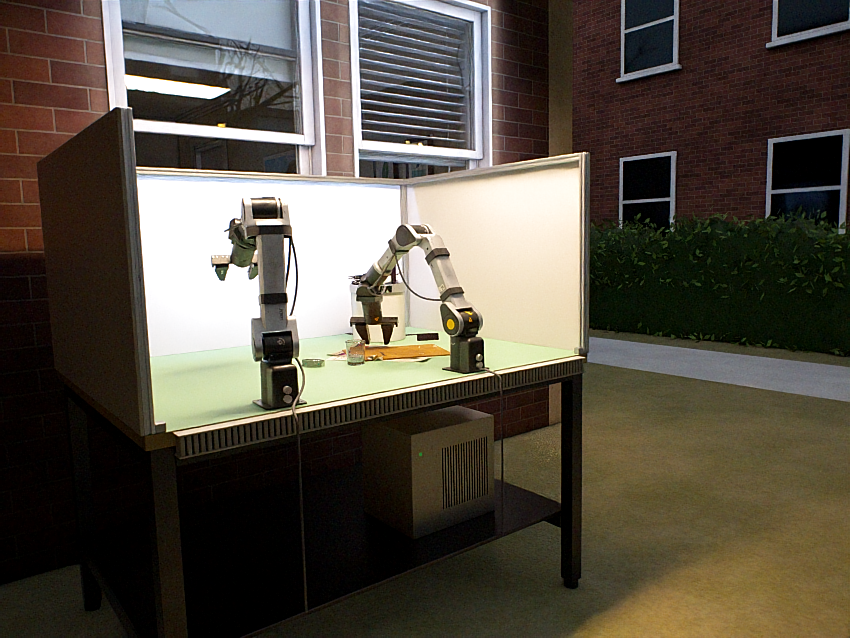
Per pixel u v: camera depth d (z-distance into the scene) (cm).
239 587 159.9
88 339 147.2
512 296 216.4
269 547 180.7
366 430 197.7
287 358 139.1
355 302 224.7
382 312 221.8
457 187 232.9
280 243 136.5
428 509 185.6
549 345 205.6
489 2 322.7
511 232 214.1
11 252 205.2
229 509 207.4
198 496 249.2
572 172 192.5
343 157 277.6
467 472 193.6
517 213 211.3
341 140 276.4
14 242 205.5
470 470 194.3
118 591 159.2
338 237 241.6
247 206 137.0
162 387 159.7
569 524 198.5
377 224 251.5
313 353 204.3
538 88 349.2
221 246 215.3
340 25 271.9
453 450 189.5
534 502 207.4
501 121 334.0
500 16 328.0
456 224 235.1
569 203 194.4
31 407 211.9
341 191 240.9
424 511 184.7
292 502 211.9
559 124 362.0
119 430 138.3
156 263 203.3
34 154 207.0
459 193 232.3
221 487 254.7
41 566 217.2
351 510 204.5
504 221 216.2
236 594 156.7
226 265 173.6
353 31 274.8
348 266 245.2
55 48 208.4
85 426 189.6
